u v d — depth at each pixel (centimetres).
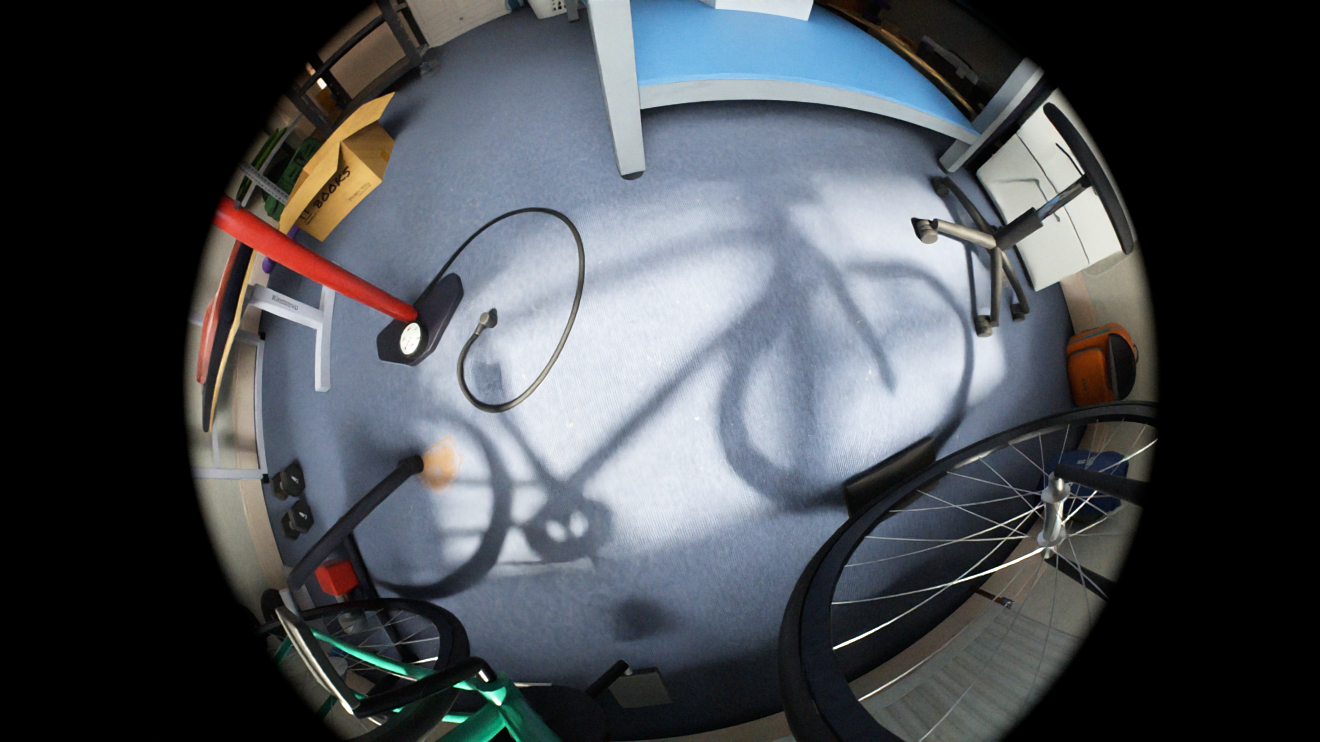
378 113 36.1
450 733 8.9
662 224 52.9
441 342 50.4
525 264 52.1
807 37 35.6
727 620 44.6
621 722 40.5
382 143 52.7
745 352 50.1
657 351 50.1
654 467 48.0
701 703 41.6
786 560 46.0
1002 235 39.1
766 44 33.8
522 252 52.4
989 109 24.5
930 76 63.0
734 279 51.6
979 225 45.7
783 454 48.2
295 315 36.5
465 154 56.8
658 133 56.2
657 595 45.3
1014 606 24.6
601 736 16.0
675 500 47.3
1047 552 11.5
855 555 45.8
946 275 52.6
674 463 48.0
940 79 47.1
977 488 46.6
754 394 49.3
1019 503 45.4
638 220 53.0
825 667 16.0
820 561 36.6
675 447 48.3
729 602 45.1
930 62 45.8
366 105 34.2
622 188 54.0
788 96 36.7
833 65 33.4
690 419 48.8
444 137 58.6
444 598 44.0
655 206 53.4
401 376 49.6
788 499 47.3
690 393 49.3
